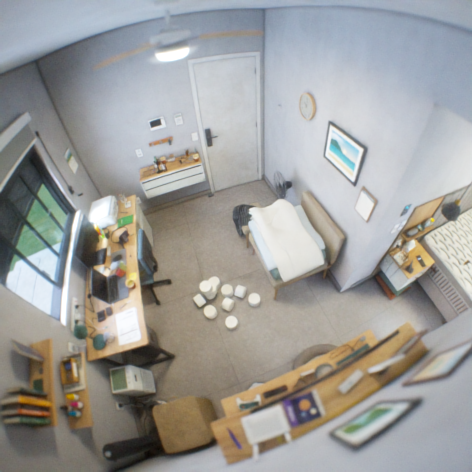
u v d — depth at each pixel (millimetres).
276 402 918
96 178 2634
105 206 2322
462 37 624
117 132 2364
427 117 1028
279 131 2876
